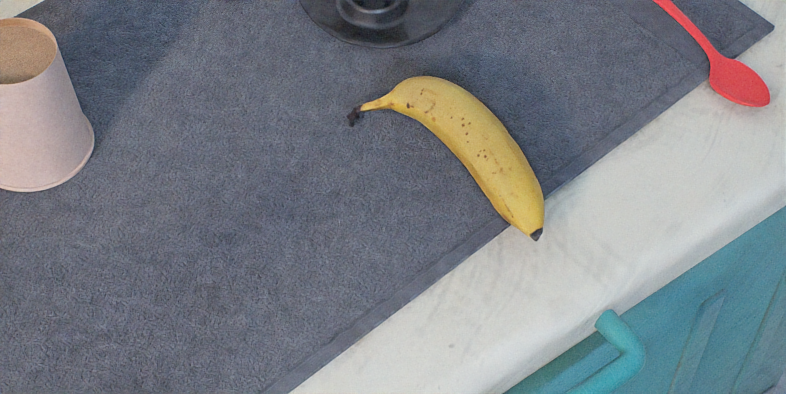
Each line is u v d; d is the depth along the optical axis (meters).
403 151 0.987
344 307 0.909
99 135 0.984
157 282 0.915
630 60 1.046
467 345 0.902
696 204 0.975
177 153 0.978
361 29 1.042
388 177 0.973
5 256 0.922
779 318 1.191
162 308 0.903
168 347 0.886
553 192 0.973
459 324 0.911
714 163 0.997
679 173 0.991
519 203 0.926
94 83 1.012
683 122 1.018
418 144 0.991
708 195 0.980
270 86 1.017
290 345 0.891
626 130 1.006
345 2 1.048
